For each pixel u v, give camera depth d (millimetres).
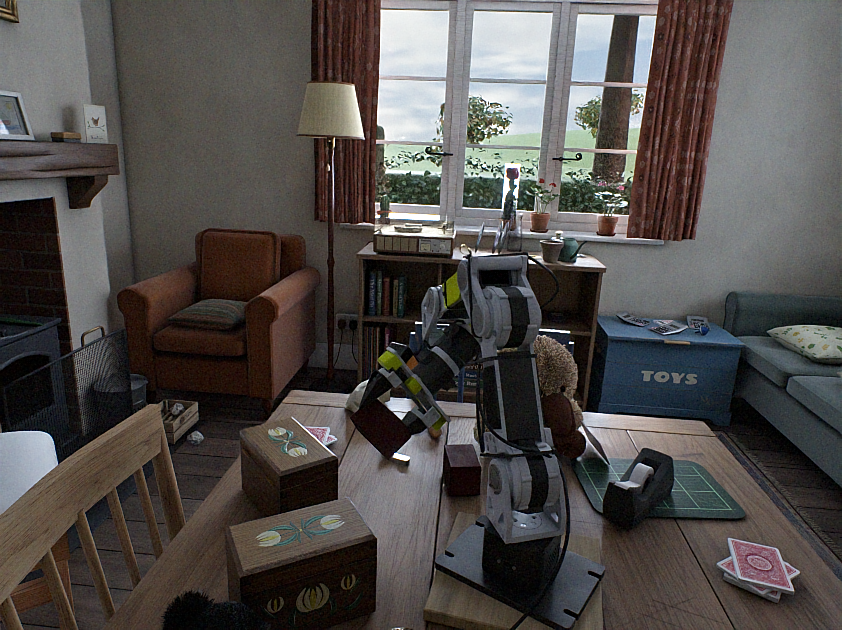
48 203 2307
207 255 3066
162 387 2786
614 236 3225
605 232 3218
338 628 663
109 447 804
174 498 947
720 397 2942
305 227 3339
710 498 947
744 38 2889
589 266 2822
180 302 2969
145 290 2700
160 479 933
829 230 3080
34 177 1995
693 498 945
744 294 3080
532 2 3116
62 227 2367
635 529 864
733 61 2919
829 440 2251
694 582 760
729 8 2806
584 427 1093
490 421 736
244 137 3241
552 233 3241
